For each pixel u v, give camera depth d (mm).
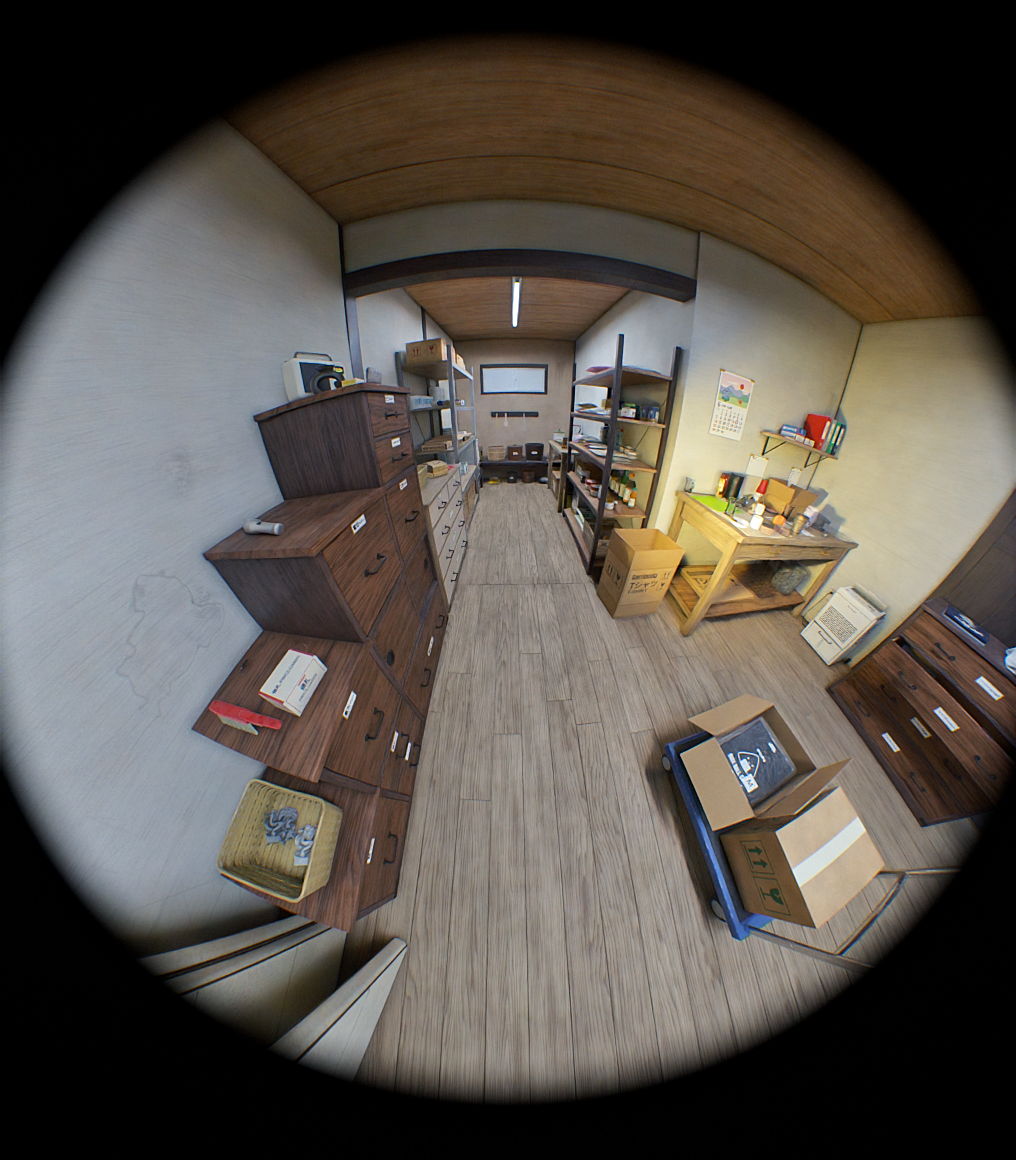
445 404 1756
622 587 1458
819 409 977
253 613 578
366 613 659
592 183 419
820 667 1026
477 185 455
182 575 369
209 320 287
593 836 626
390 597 823
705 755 590
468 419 3752
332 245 556
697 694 1089
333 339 808
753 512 1194
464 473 2707
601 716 1067
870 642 833
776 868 241
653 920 346
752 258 547
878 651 569
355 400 569
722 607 1383
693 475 1399
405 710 846
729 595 1432
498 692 1203
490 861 567
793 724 802
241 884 219
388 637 795
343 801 488
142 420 225
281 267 408
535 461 3777
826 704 820
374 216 538
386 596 792
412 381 1838
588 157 305
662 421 1382
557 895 462
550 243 685
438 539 1435
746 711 665
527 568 2106
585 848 592
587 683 1230
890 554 733
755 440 1203
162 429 275
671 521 1612
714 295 731
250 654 544
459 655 1395
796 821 291
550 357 3154
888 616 731
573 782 818
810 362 811
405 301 1384
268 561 458
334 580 520
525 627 1577
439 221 599
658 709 1058
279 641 602
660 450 1411
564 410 3669
